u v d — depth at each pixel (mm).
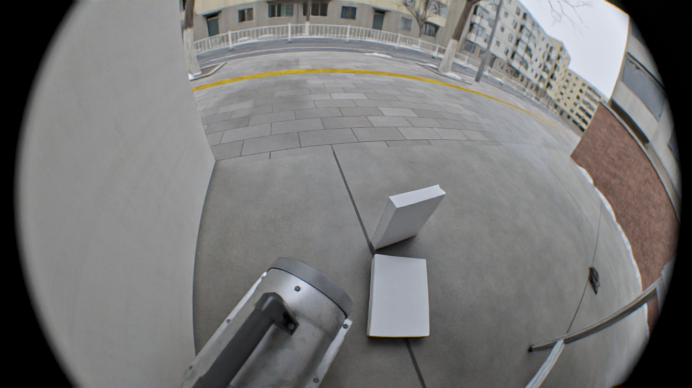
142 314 241
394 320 544
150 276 333
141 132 351
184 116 637
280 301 251
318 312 336
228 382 143
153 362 187
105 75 136
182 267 525
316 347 304
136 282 265
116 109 218
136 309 226
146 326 235
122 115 249
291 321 296
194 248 653
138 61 252
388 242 777
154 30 264
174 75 494
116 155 246
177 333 352
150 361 179
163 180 489
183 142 644
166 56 398
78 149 105
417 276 656
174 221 537
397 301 589
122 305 182
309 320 318
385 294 605
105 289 146
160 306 330
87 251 121
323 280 376
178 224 562
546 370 215
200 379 127
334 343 363
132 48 200
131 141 307
